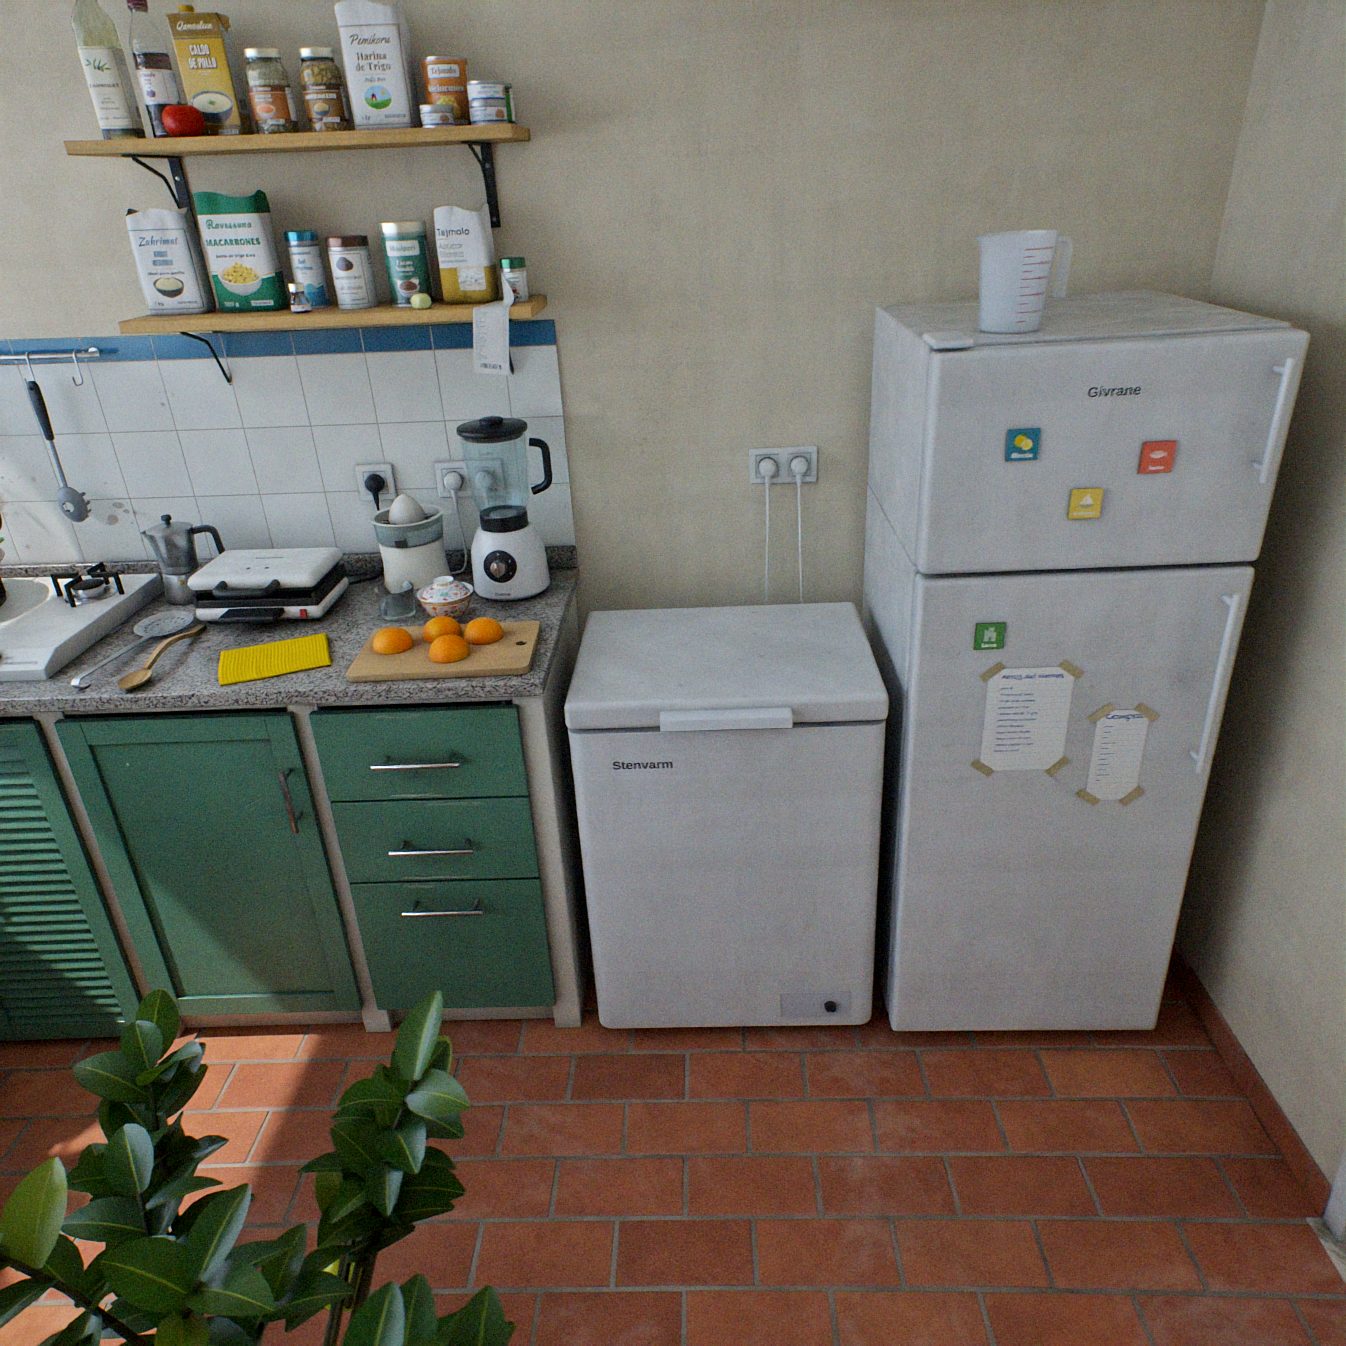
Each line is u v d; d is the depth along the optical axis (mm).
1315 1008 1801
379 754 1945
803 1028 2242
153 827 2044
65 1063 2272
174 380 2214
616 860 2009
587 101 1965
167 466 2300
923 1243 1792
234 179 2043
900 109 1958
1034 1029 2150
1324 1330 1648
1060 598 1714
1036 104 1950
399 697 1852
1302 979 1835
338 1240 862
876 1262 1766
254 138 1817
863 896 2033
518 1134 2032
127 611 2204
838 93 1949
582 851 2019
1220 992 2133
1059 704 1802
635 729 1889
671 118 1974
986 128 1969
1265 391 1556
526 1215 1875
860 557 2361
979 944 2051
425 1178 908
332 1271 1065
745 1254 1788
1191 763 1850
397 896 2098
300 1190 1950
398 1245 1838
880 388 2036
